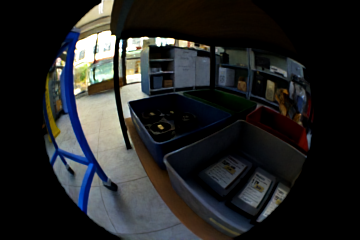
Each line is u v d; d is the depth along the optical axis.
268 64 1.314
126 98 1.823
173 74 1.989
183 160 0.223
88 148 0.244
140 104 0.557
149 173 0.269
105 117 1.084
